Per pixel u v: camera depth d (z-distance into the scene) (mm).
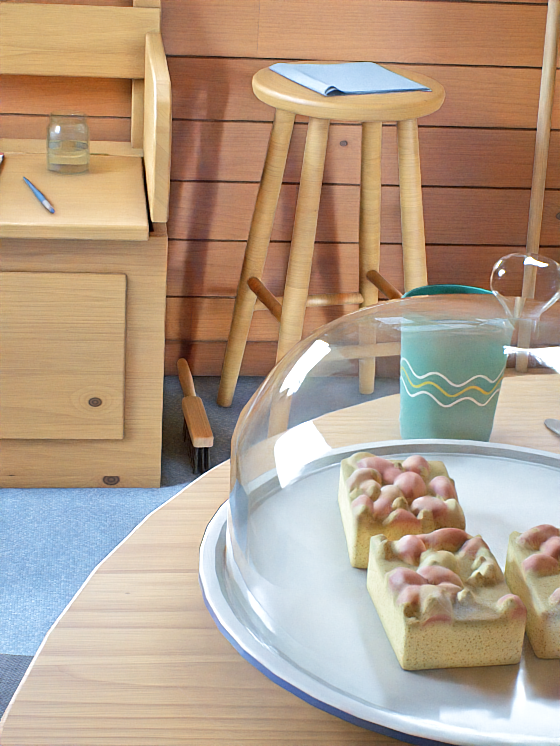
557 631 709
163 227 2283
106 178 2410
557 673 706
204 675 749
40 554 2215
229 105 2632
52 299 2259
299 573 773
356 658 707
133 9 2482
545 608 708
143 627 785
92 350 2300
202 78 2608
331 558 789
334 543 803
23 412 2330
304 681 682
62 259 2244
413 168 2382
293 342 2404
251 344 2811
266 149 2672
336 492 855
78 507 2348
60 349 2294
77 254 2243
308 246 2364
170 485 2431
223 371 2680
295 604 747
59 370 2308
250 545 796
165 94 2163
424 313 1004
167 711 721
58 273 2246
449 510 777
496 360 959
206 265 2749
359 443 995
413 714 671
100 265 2254
